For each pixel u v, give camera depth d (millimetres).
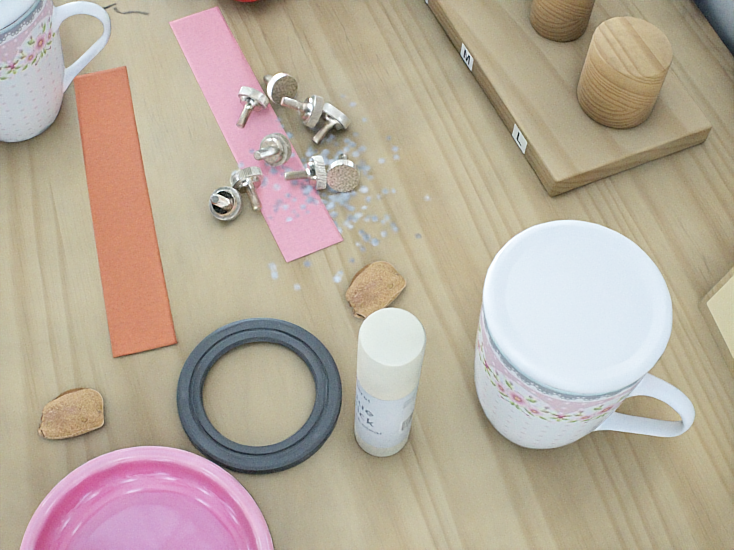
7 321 533
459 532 483
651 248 573
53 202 574
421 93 627
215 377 521
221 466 495
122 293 545
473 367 530
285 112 615
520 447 507
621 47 564
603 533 485
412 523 485
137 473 474
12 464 491
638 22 575
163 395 515
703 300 549
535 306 422
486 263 564
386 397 433
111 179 584
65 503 458
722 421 518
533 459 504
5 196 575
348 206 580
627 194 593
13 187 579
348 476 496
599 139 591
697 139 608
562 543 482
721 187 599
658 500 494
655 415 519
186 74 628
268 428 508
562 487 497
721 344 538
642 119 593
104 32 560
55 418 499
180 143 600
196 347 523
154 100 617
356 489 493
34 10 514
